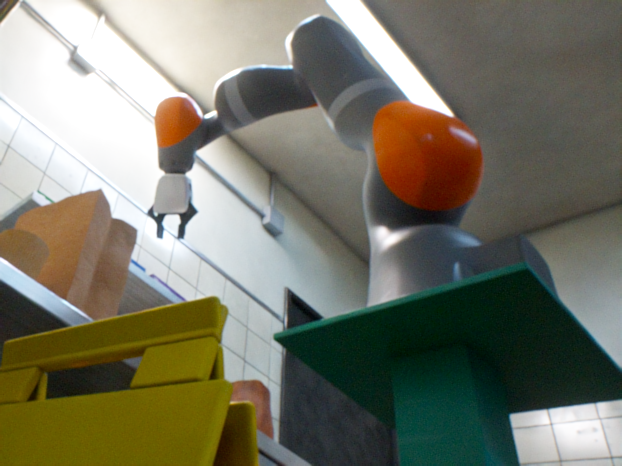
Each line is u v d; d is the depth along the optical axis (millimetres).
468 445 704
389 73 2368
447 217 989
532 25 2150
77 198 1320
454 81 2387
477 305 716
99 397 400
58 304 1016
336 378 927
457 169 928
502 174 2661
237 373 2240
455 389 752
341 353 870
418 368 806
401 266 869
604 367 744
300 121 2720
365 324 801
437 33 2258
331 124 1198
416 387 793
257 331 2423
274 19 2380
